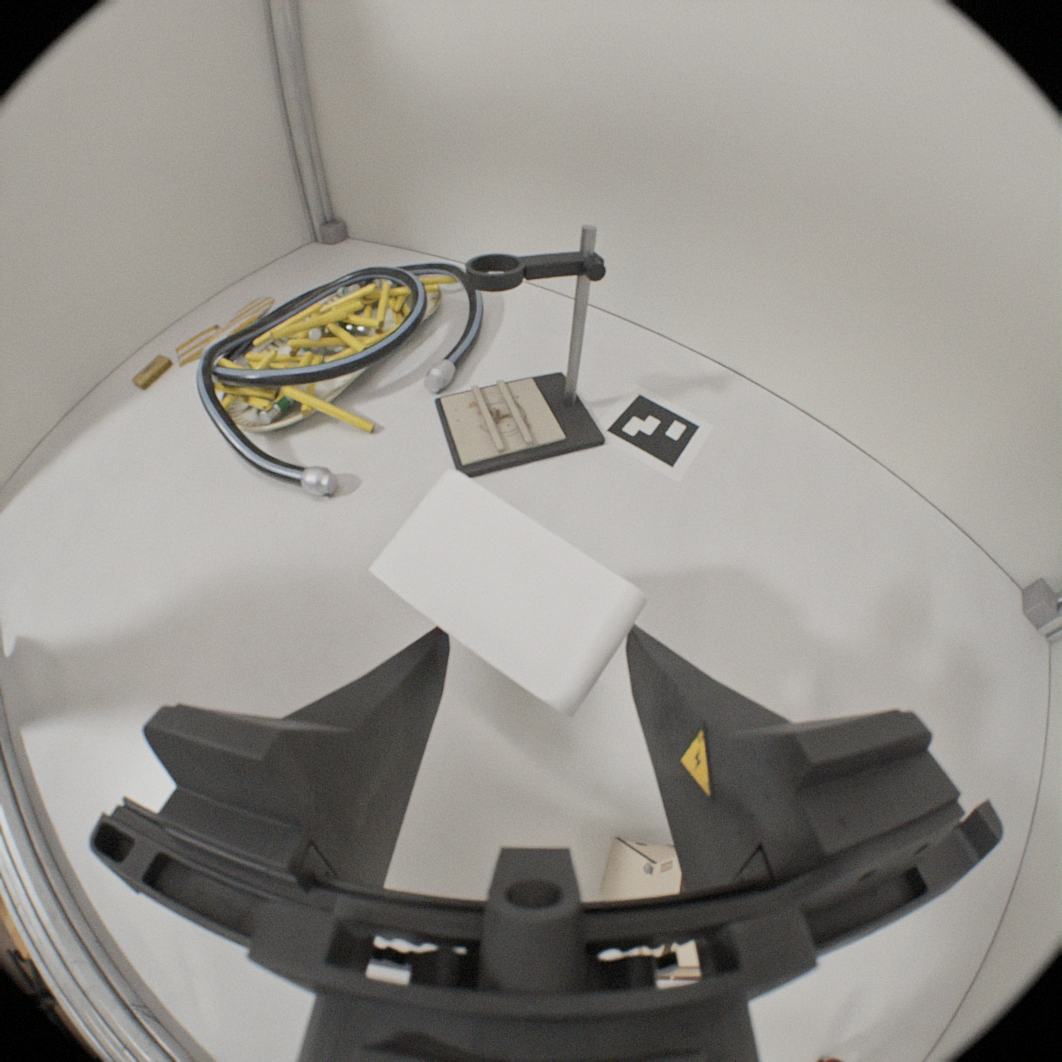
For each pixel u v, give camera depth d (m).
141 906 0.133
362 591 0.270
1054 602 0.217
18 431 0.325
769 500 0.316
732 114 0.208
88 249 0.296
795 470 0.335
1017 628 0.242
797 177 0.219
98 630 0.238
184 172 0.347
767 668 0.244
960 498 0.290
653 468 0.329
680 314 0.399
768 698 0.234
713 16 0.138
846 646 0.249
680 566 0.284
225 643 0.245
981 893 0.118
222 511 0.302
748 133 0.214
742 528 0.301
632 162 0.297
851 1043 0.079
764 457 0.341
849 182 0.193
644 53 0.198
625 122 0.266
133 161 0.266
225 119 0.332
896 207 0.179
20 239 0.186
